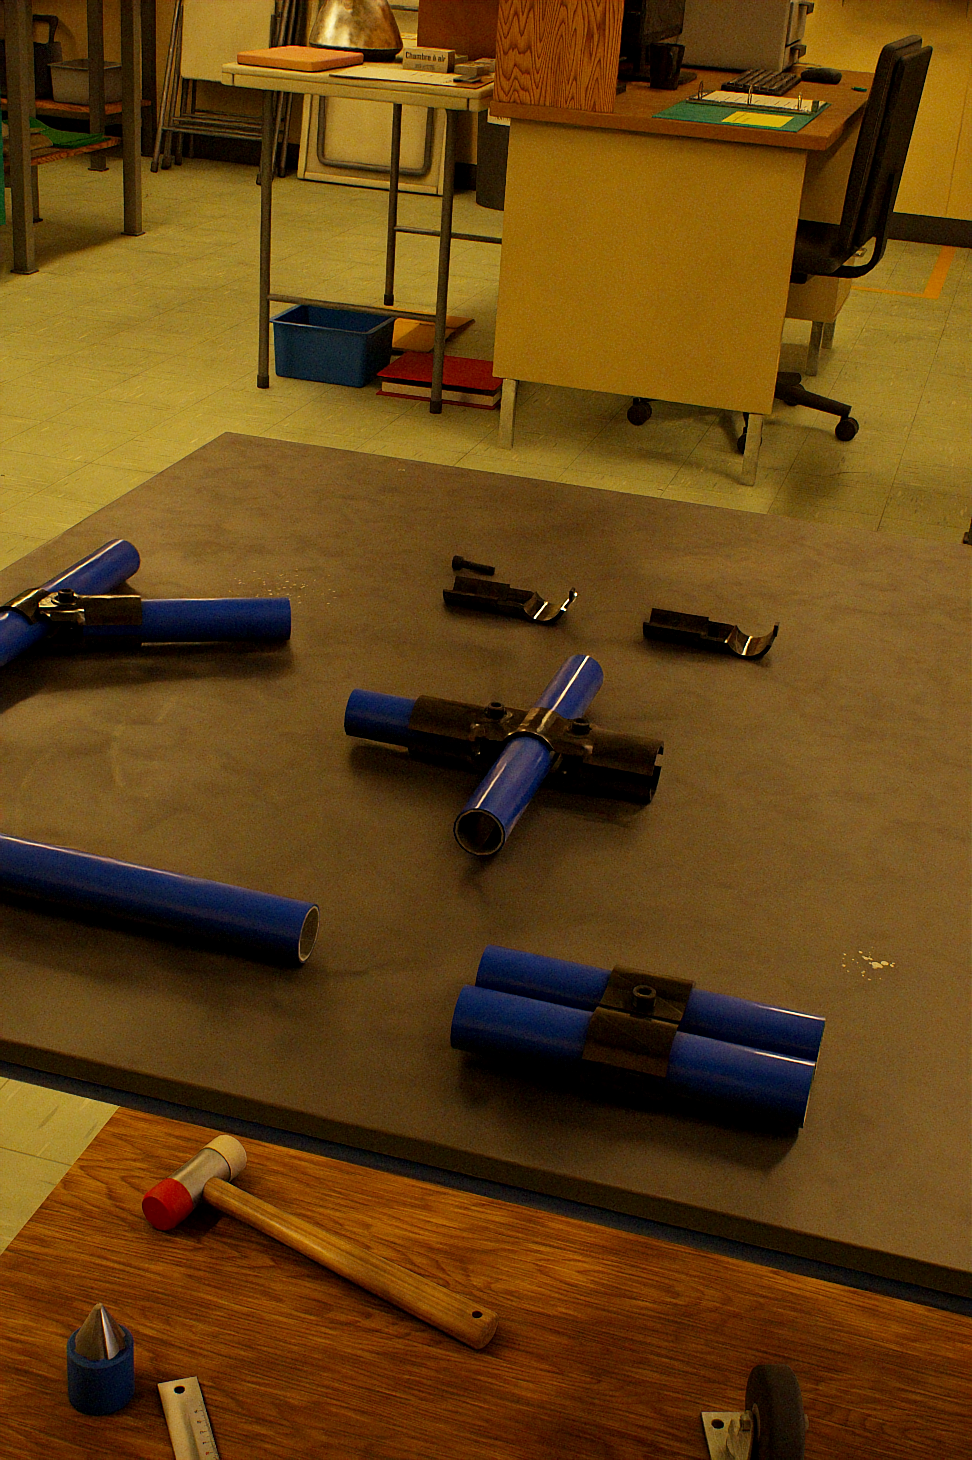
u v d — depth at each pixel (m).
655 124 3.771
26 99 5.277
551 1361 1.368
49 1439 1.270
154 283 5.465
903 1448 1.314
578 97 3.798
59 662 1.147
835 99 4.326
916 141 6.826
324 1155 0.791
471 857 0.958
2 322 4.917
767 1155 0.751
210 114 7.555
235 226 6.352
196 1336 1.367
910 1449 1.313
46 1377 1.321
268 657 1.175
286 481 1.501
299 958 0.847
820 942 0.904
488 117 6.874
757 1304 1.437
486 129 6.902
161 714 1.089
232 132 7.239
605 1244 1.488
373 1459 1.273
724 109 3.966
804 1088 0.748
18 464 3.837
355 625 1.233
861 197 4.016
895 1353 1.398
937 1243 0.709
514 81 3.822
